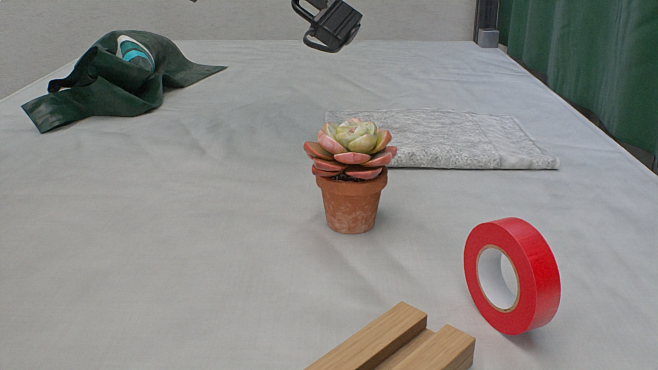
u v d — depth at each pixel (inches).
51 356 14.31
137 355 14.39
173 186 23.58
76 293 16.78
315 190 23.24
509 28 49.08
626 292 16.82
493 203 22.18
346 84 38.14
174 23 64.70
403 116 29.88
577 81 34.00
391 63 43.75
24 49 65.95
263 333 15.20
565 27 34.97
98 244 19.34
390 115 30.02
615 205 22.01
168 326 15.44
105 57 31.27
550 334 15.12
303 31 64.95
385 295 16.75
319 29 22.85
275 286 17.16
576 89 34.17
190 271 17.88
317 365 12.90
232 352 14.52
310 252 18.92
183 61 43.02
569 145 27.92
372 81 38.86
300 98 35.15
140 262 18.33
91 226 20.48
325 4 22.82
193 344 14.79
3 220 20.86
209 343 14.83
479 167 25.01
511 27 45.98
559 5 36.60
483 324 15.53
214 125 30.56
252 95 35.76
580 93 33.85
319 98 35.15
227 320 15.69
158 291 16.90
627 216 21.19
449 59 45.10
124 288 17.03
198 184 23.76
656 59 25.97
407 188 23.42
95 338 14.96
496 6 49.28
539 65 41.48
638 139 27.59
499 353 14.47
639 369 13.87
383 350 13.48
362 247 19.21
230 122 31.01
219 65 43.17
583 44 33.12
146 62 34.39
